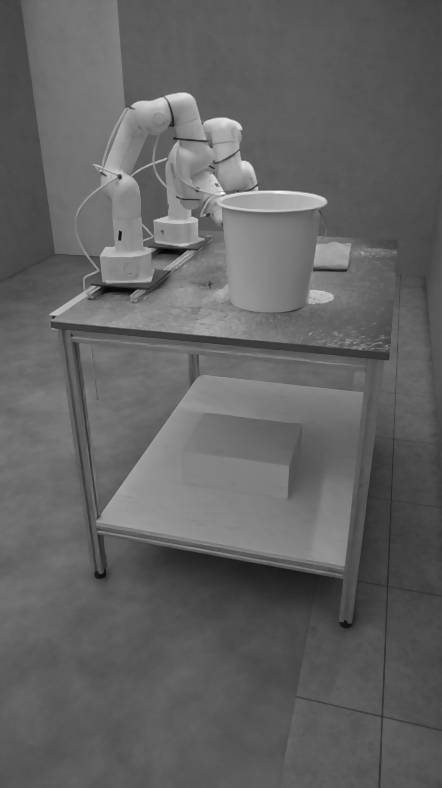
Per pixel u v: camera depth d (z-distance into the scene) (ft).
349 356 4.482
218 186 5.725
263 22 14.204
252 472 6.227
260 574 6.381
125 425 9.173
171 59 15.086
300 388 8.508
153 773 4.562
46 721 4.943
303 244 4.918
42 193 17.335
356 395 8.300
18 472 8.102
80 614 5.931
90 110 16.171
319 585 6.224
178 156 5.450
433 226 14.935
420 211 15.125
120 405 9.740
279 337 4.663
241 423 6.837
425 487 7.687
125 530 5.935
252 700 5.088
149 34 14.965
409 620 5.809
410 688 5.163
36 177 16.958
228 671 5.340
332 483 6.506
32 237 17.096
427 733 4.807
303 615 5.887
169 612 5.940
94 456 8.425
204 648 5.559
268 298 5.078
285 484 6.184
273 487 6.240
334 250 6.788
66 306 5.395
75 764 4.629
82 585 6.272
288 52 14.342
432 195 14.891
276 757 4.658
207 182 5.699
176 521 5.976
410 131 14.401
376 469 8.053
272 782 4.493
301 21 13.993
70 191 17.339
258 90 14.876
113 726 4.898
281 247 4.851
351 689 5.161
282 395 8.326
